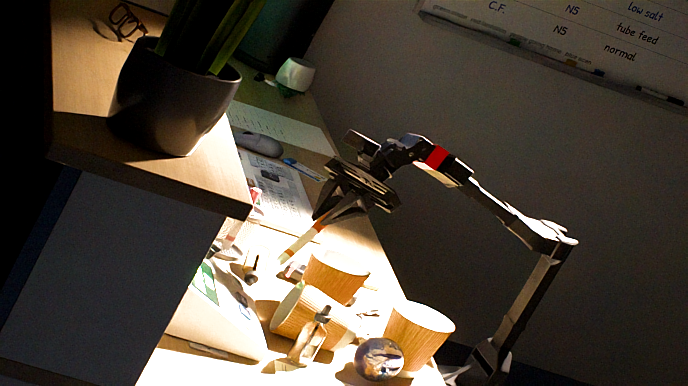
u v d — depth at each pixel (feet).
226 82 8.146
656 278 17.164
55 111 8.221
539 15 15.916
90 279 8.181
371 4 15.725
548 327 17.223
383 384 9.767
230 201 8.047
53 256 8.113
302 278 10.284
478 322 17.104
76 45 9.396
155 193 7.989
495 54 16.057
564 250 10.635
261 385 9.123
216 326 9.252
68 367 8.341
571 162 16.570
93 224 8.077
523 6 15.863
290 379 9.319
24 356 8.290
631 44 16.137
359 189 10.046
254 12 8.277
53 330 8.257
